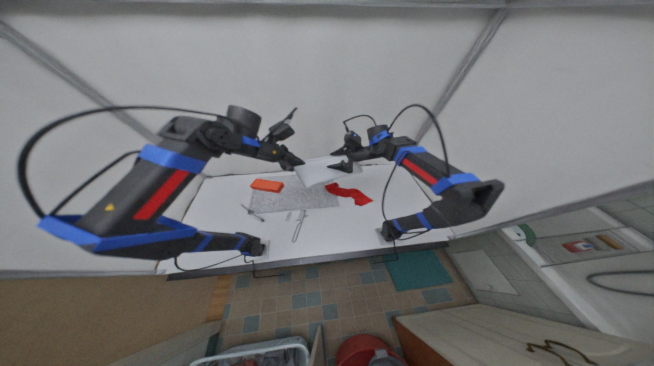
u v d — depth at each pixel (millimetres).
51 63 372
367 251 595
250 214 697
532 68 360
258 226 658
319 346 778
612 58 266
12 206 315
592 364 402
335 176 534
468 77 506
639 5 240
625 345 457
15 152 324
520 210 421
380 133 429
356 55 445
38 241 337
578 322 618
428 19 394
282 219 682
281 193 776
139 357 562
